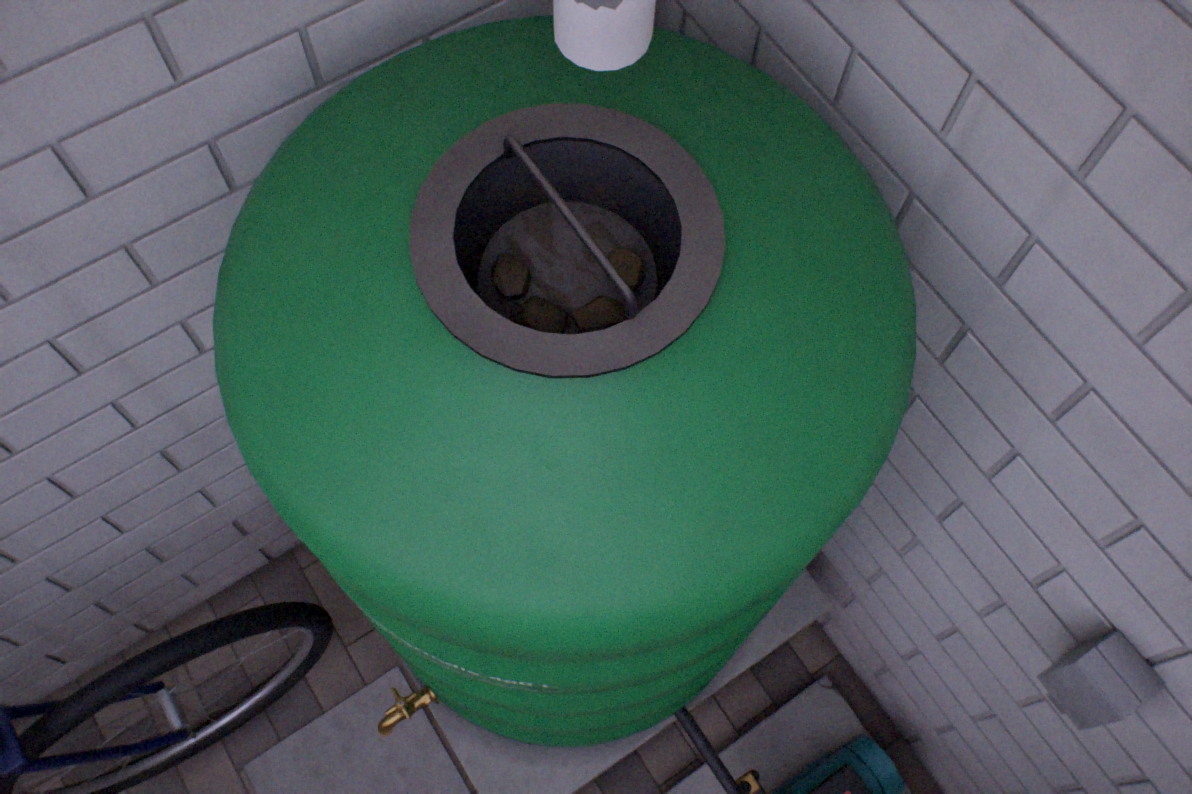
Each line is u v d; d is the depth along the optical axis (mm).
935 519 1653
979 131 1110
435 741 2287
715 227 1006
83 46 1073
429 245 991
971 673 1828
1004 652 1679
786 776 2223
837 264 1056
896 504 1741
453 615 950
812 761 2236
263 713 2308
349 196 1061
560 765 1902
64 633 2112
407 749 2279
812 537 985
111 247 1321
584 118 1055
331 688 2333
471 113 1089
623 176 1068
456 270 981
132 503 1858
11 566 1801
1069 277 1109
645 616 948
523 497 943
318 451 974
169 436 1753
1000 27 1011
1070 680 1379
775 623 2015
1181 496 1130
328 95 1330
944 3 1058
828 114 1334
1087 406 1189
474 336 953
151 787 2242
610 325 1046
